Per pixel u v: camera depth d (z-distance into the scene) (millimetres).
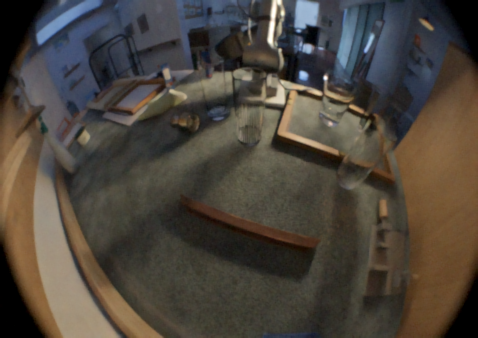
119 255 189
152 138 361
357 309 130
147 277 177
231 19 3622
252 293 175
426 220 143
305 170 292
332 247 204
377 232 197
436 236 93
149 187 275
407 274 113
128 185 278
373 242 189
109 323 82
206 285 181
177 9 1385
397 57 913
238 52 460
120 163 316
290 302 162
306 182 276
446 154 98
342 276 172
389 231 176
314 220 234
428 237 119
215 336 133
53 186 208
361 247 194
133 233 218
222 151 324
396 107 1418
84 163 325
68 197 237
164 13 1446
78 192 259
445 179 98
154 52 2142
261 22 301
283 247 207
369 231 207
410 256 158
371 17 1292
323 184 272
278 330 137
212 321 148
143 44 2014
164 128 381
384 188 255
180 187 276
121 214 237
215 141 342
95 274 130
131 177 290
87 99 2078
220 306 163
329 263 189
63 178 276
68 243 141
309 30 3769
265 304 164
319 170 291
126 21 1536
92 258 160
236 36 410
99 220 223
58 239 110
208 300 167
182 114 330
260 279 186
